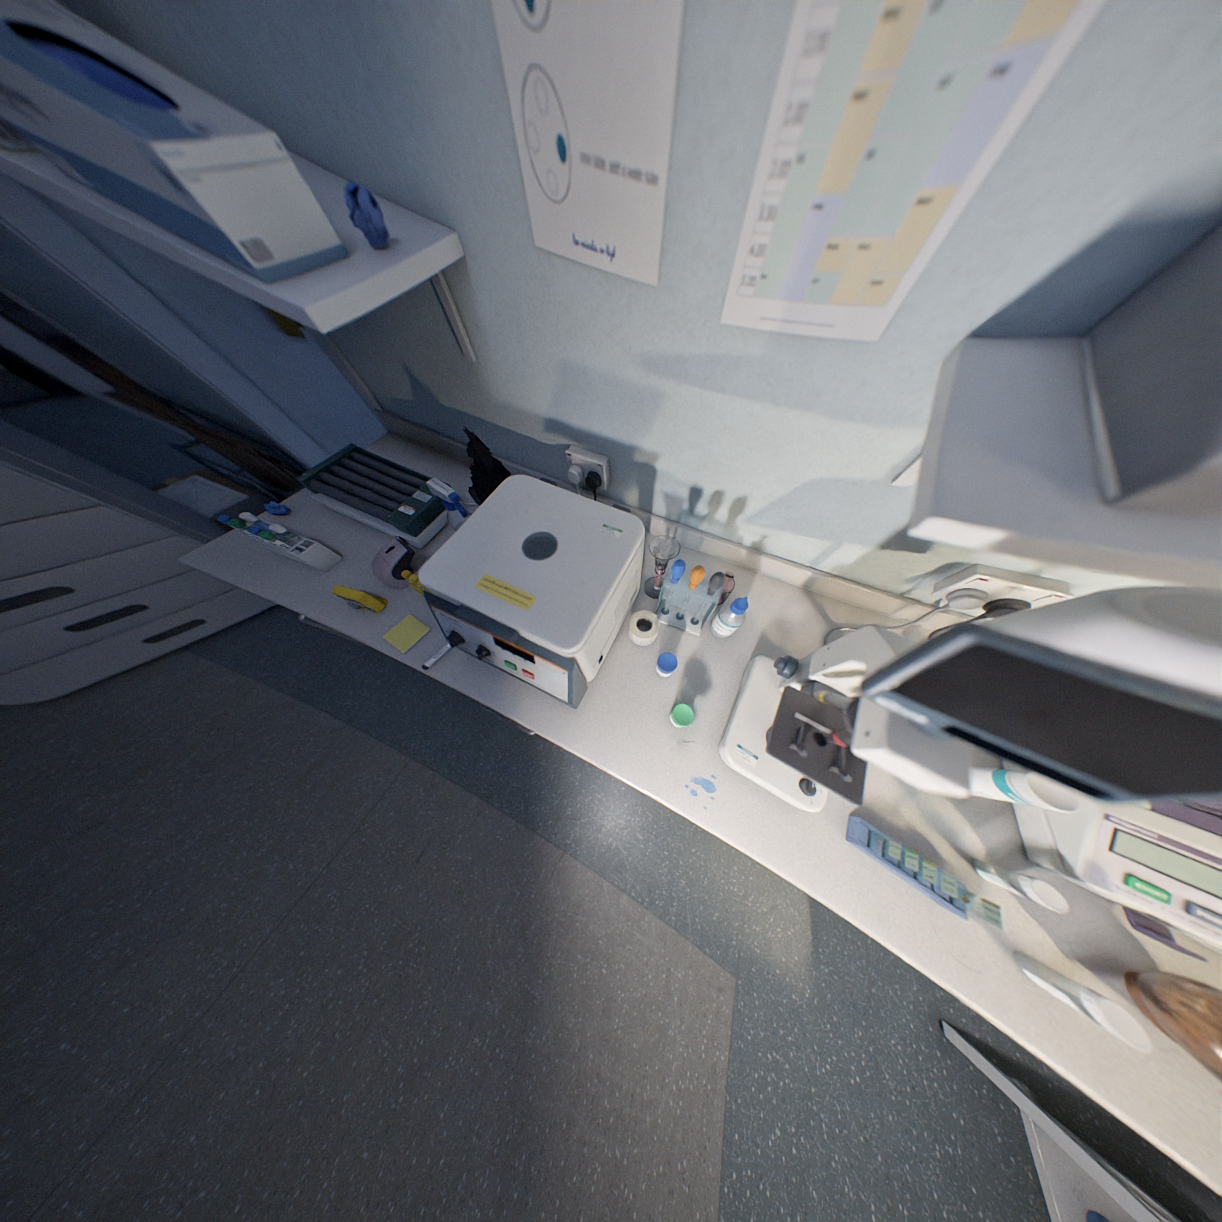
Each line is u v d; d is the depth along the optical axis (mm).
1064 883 548
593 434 697
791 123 344
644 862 1245
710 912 1189
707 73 348
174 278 1377
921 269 370
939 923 517
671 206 404
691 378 522
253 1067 1091
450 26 409
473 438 610
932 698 273
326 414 1771
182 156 376
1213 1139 472
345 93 494
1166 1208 1058
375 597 755
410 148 492
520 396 706
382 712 1498
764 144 355
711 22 335
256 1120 1058
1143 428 285
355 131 515
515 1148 1013
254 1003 1136
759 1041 1081
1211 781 237
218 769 1411
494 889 1212
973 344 386
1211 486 258
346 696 1533
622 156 396
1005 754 277
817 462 545
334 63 481
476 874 1231
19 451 1228
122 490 1391
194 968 1178
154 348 1390
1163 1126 470
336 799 1347
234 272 427
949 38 307
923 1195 1019
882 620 743
